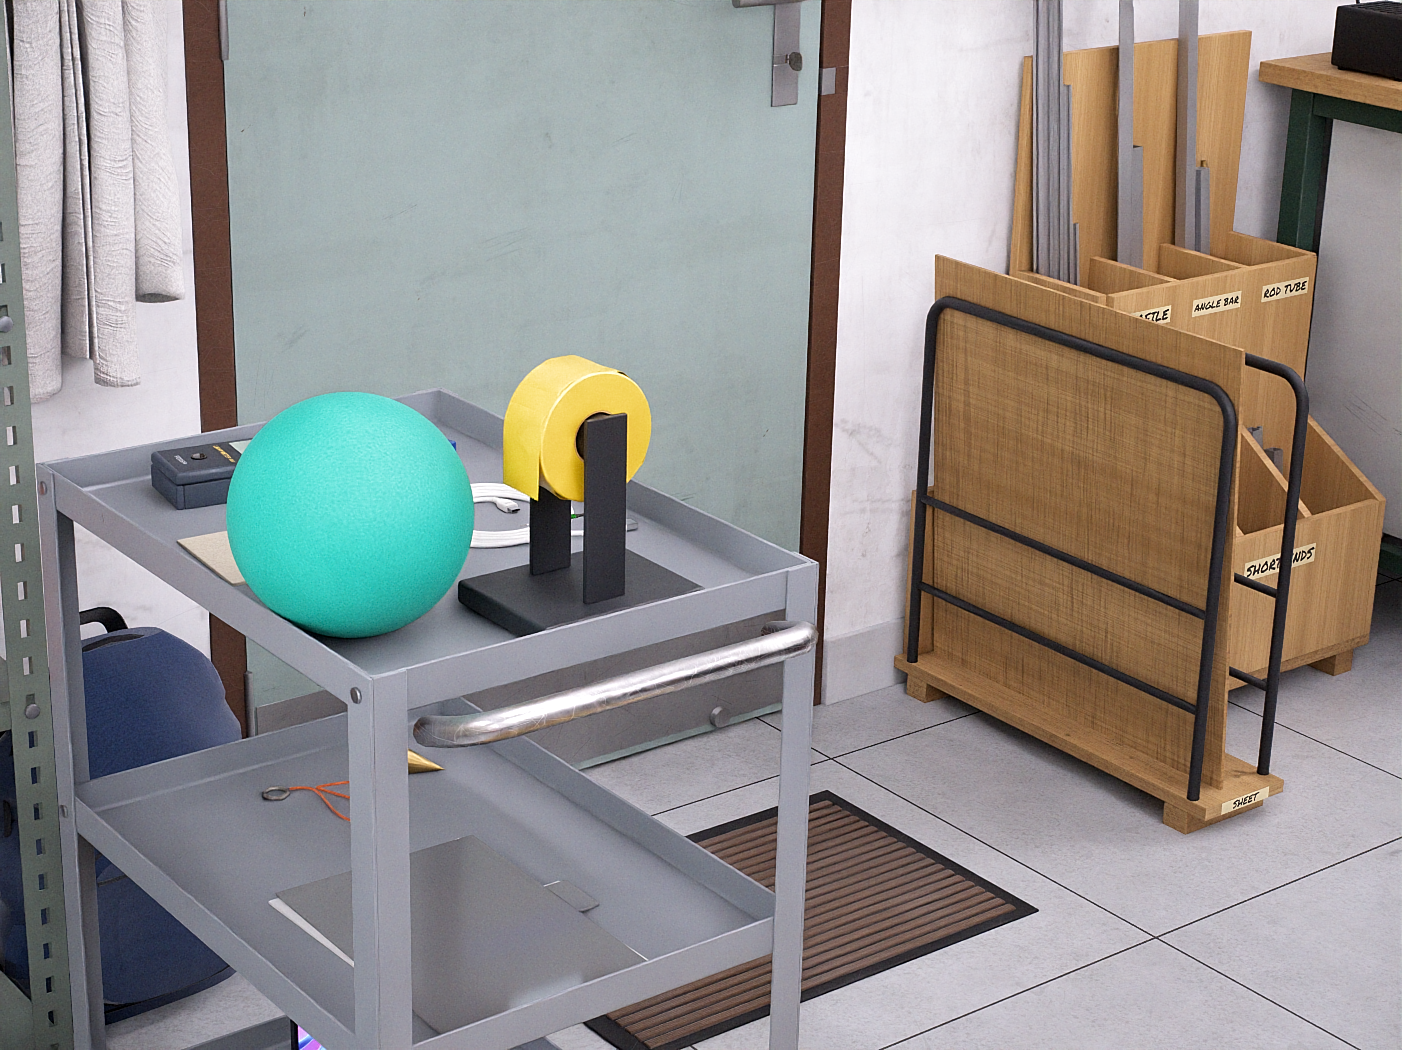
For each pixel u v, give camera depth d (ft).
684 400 11.136
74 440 9.415
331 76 9.633
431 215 10.079
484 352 10.421
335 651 6.206
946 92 11.538
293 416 6.097
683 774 11.422
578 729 11.304
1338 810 11.243
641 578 6.505
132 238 8.879
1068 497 11.310
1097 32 12.007
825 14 10.972
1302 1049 9.400
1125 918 10.289
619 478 6.278
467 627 6.366
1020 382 11.366
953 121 11.615
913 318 11.818
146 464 7.329
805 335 11.454
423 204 10.042
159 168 8.843
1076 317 10.975
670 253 10.856
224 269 9.576
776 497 11.630
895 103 11.372
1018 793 11.324
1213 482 10.581
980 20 11.537
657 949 6.877
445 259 10.178
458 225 10.169
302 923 6.946
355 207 9.860
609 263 10.676
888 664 12.325
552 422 6.157
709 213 10.921
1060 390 11.173
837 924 10.136
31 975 8.355
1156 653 11.118
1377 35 12.260
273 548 5.995
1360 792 11.416
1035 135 11.761
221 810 7.579
